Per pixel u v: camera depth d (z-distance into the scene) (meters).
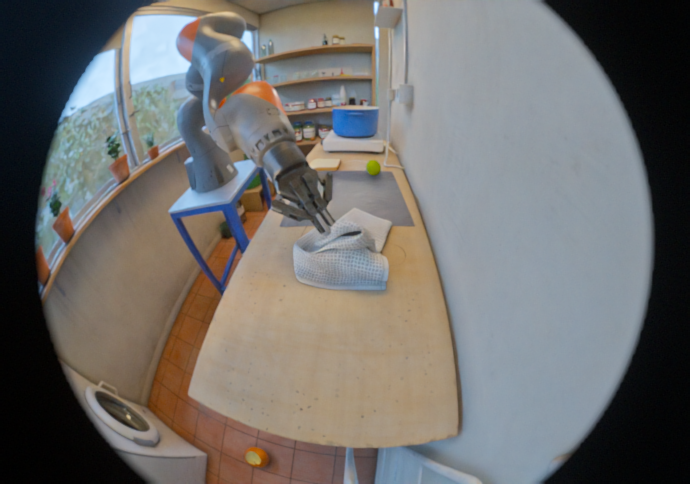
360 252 0.311
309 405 0.186
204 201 0.649
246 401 0.179
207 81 0.239
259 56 1.602
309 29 1.373
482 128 0.182
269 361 0.228
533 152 0.104
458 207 0.280
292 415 0.173
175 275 1.079
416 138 0.505
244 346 0.241
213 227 1.559
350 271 0.312
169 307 0.978
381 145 0.777
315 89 1.986
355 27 1.346
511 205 0.149
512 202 0.147
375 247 0.357
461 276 0.262
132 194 0.644
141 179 0.698
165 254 0.982
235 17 0.208
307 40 1.492
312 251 0.375
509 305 0.142
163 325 0.883
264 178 1.022
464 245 0.259
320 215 0.326
